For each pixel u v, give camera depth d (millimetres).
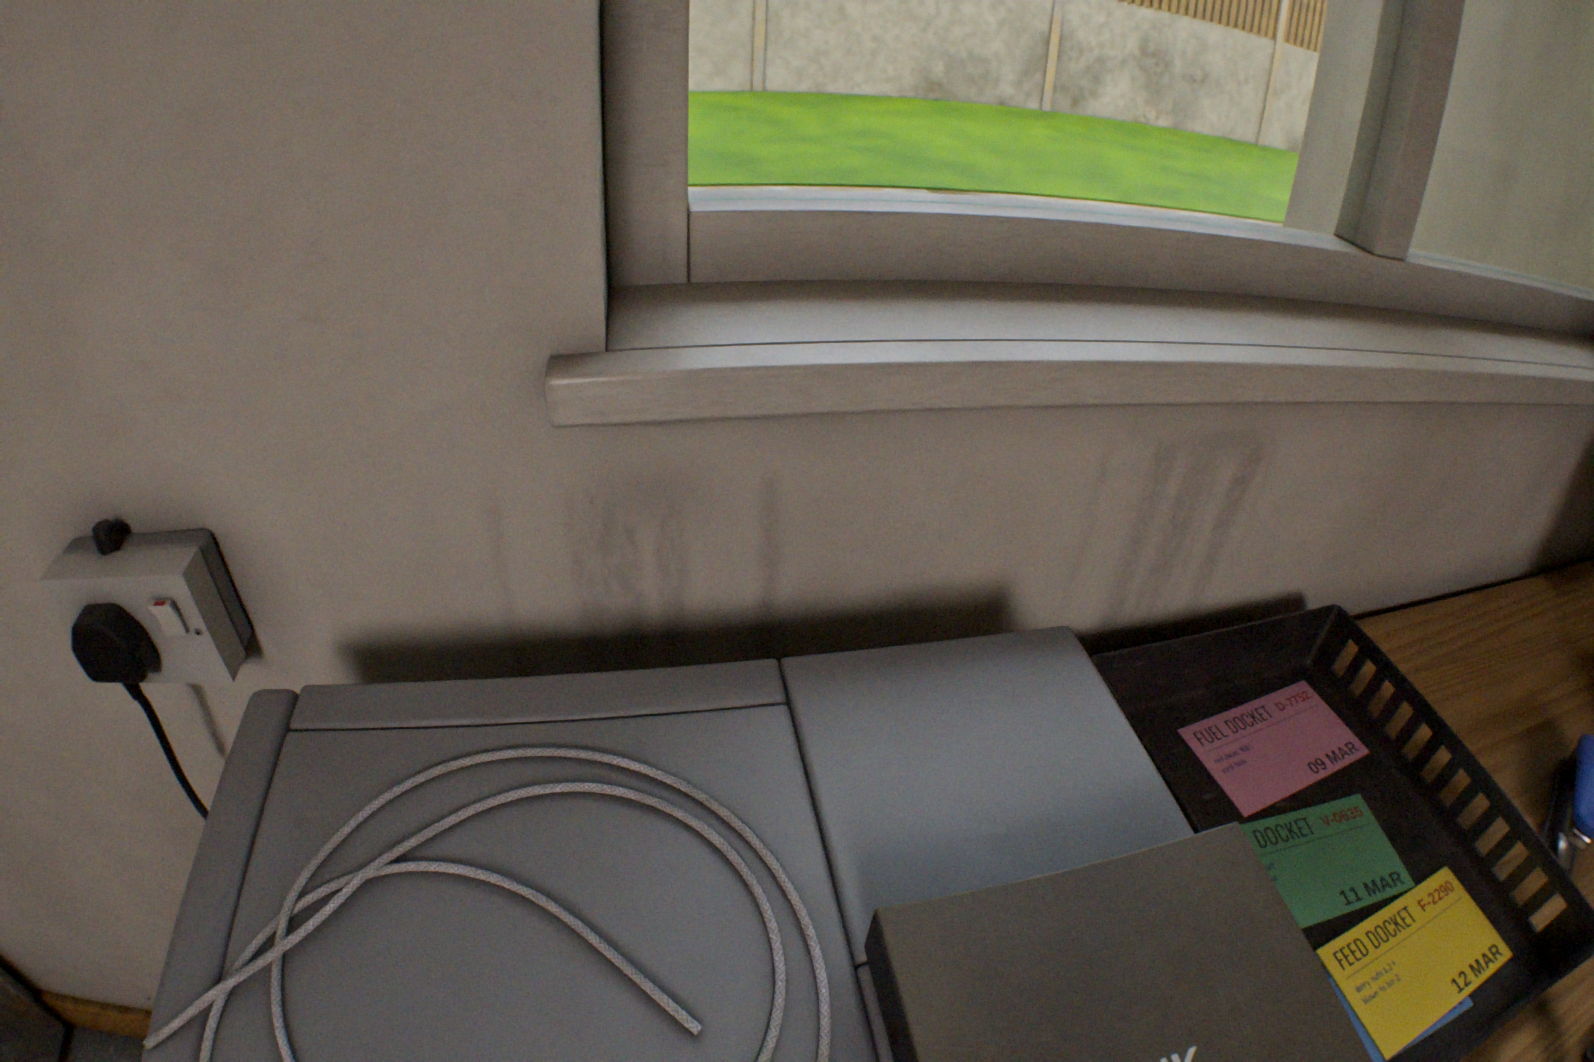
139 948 689
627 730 350
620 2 394
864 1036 238
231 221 329
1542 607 647
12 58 251
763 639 537
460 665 508
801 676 383
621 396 389
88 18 255
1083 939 237
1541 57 1030
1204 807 476
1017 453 486
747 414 407
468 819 304
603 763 334
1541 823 428
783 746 347
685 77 424
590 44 321
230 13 276
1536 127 1094
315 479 416
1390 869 416
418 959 250
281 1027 215
